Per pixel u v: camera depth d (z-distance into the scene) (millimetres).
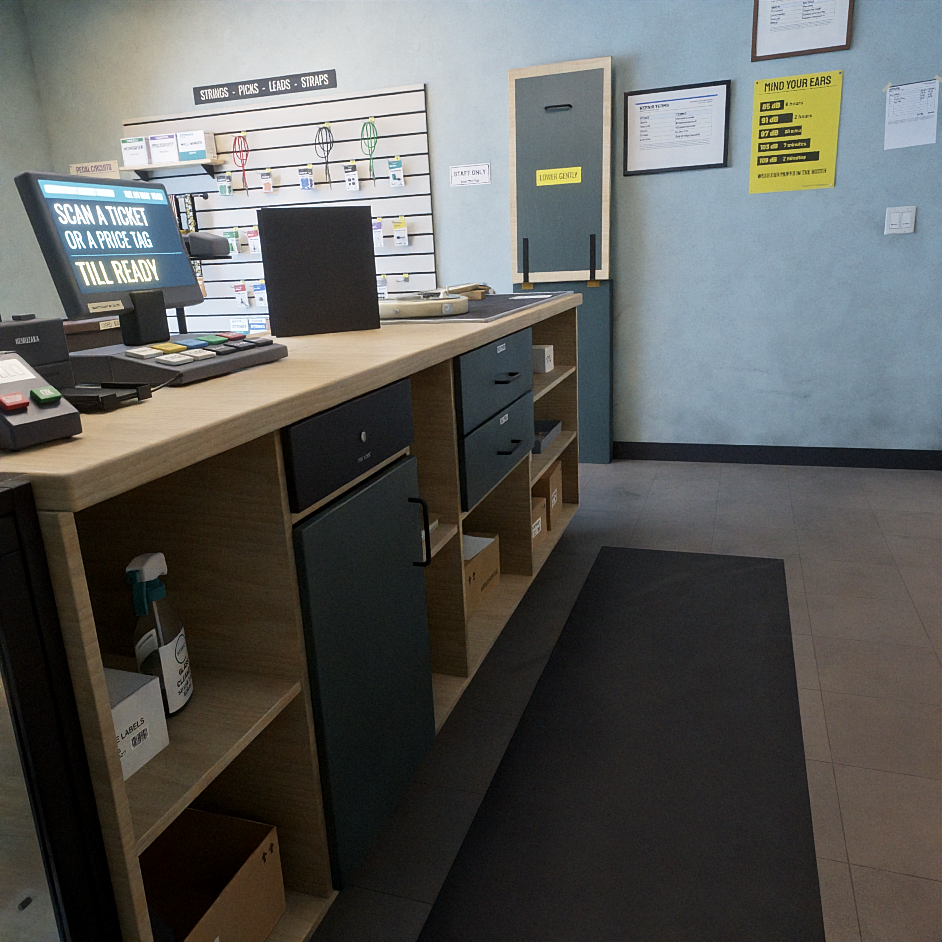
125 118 4689
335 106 4238
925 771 1720
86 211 1287
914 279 3618
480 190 4134
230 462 1132
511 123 3911
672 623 2418
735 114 3668
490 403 1967
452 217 4220
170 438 870
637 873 1476
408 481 1498
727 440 4075
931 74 3397
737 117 3668
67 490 744
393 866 1526
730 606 2510
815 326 3799
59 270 1226
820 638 2294
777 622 2393
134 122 4651
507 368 2095
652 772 1750
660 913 1388
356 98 4200
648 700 2022
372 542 1361
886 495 3483
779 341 3868
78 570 781
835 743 1825
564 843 1557
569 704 2021
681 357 4036
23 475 756
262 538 1151
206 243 1590
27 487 746
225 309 4797
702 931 1349
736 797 1661
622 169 3885
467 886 1466
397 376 1428
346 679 1291
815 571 2745
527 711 2000
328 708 1237
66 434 870
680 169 3788
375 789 1416
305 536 1149
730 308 3898
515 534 2508
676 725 1913
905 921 1356
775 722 1907
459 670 1952
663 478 3897
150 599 1088
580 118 3802
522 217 3986
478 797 1703
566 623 2452
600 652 2269
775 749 1808
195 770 1002
